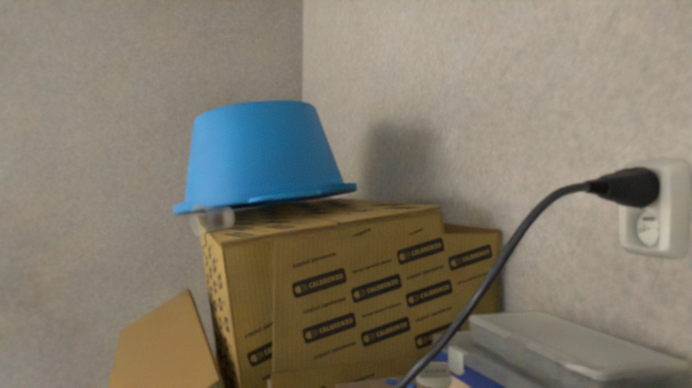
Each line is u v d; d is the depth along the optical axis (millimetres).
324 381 682
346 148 1429
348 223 715
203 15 1738
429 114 999
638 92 568
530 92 731
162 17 1693
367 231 722
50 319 1591
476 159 852
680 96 522
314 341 672
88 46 1619
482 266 758
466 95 881
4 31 1540
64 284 1603
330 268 677
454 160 915
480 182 841
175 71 1709
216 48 1754
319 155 883
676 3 527
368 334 698
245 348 670
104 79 1636
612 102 600
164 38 1696
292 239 658
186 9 1719
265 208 1165
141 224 1678
